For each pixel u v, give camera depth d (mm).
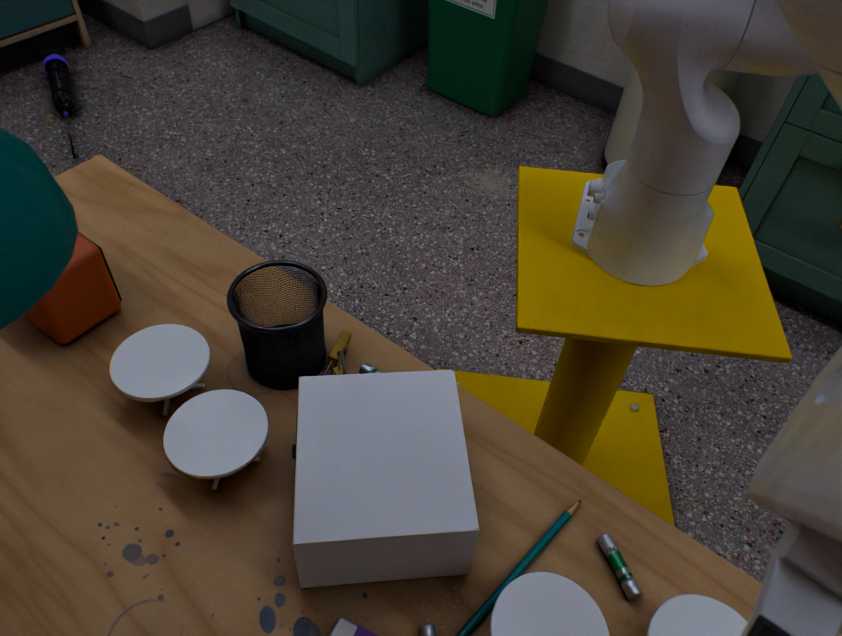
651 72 750
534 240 982
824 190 1635
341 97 2434
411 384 610
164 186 2056
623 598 589
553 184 1070
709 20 691
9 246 272
